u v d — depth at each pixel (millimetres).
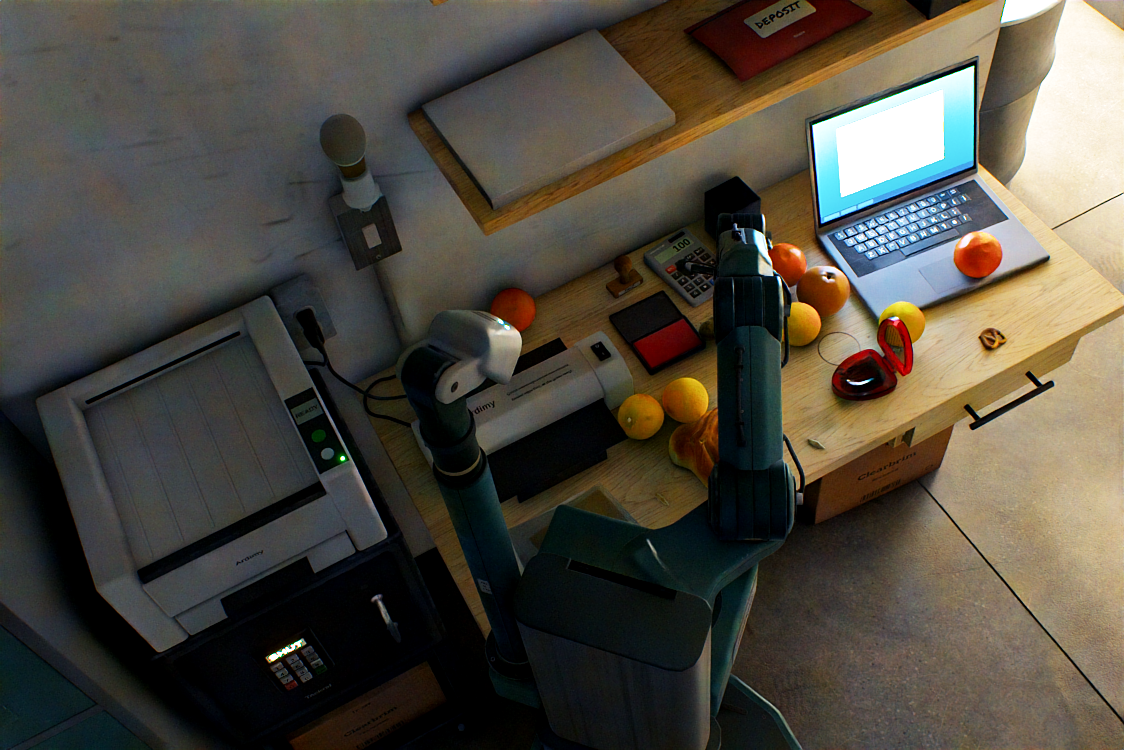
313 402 1616
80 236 1544
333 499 1588
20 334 1613
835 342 1973
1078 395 2726
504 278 2017
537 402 1869
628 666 1182
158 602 1565
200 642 1688
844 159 2018
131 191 1532
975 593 2481
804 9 1651
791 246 2005
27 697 1443
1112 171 3096
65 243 1541
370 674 2017
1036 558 2512
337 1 1475
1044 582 2480
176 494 1597
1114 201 3038
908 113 2009
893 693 2380
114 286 1630
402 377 990
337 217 1672
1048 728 2311
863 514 2610
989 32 2172
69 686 1469
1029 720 2323
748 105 1601
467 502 1129
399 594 1869
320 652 1865
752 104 1603
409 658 2044
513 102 1615
